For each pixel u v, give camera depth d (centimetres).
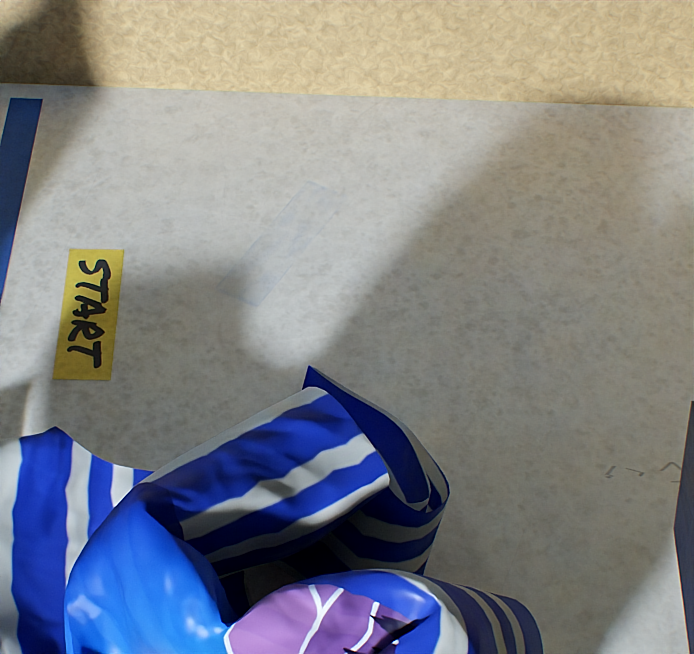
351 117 83.3
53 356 74.2
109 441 71.4
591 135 82.5
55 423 72.0
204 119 83.2
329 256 77.7
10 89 84.5
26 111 83.5
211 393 72.9
